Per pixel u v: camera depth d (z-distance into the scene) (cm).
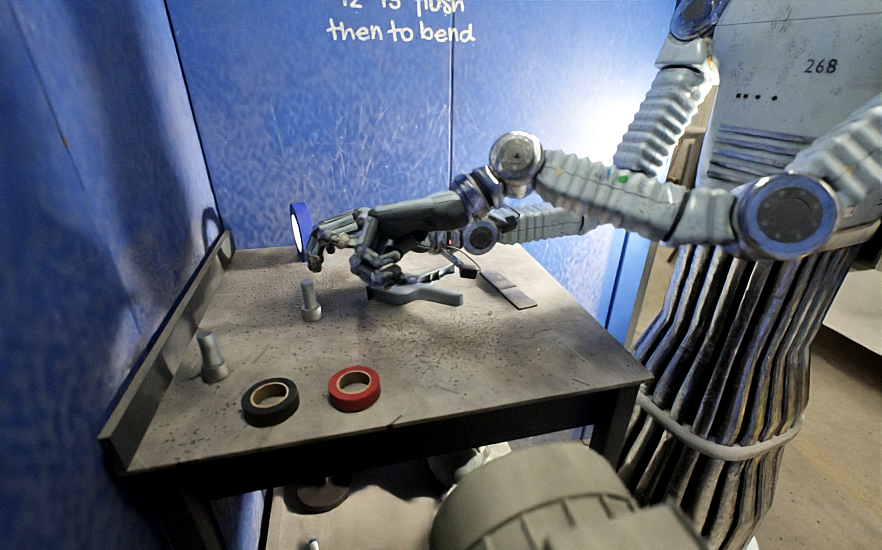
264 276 82.7
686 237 46.3
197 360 59.6
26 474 33.8
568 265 119.6
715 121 67.9
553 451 33.2
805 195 42.1
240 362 59.3
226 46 77.9
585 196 48.6
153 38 67.4
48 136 40.6
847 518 131.6
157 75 67.4
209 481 52.6
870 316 194.3
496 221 58.4
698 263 73.6
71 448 39.2
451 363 59.5
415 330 66.7
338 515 99.1
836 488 140.9
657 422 83.9
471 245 69.7
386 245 58.7
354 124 89.2
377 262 51.6
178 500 48.3
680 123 73.4
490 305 73.8
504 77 92.2
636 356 88.4
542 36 90.3
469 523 30.6
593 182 48.7
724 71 65.1
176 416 50.2
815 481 143.2
